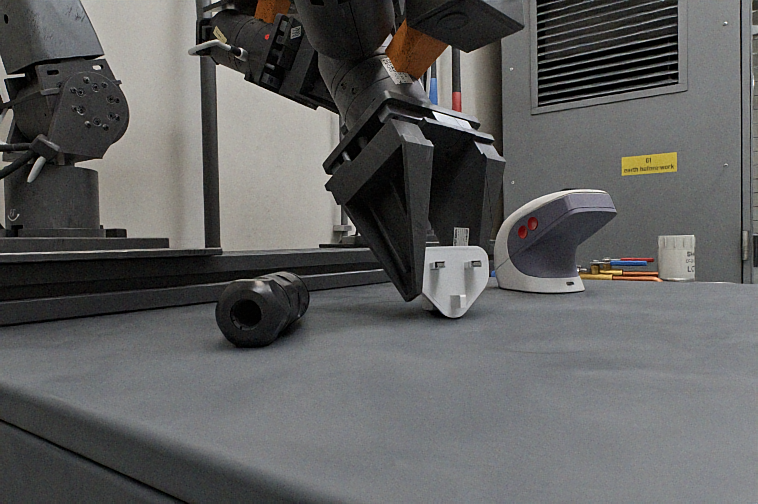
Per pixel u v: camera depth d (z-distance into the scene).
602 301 0.379
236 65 0.549
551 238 0.438
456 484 0.101
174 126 0.710
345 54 0.327
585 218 0.419
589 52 1.410
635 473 0.104
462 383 0.172
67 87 0.375
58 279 0.333
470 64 1.599
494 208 0.353
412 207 0.291
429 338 0.251
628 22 1.397
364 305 0.383
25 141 0.412
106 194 0.629
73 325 0.314
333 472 0.107
